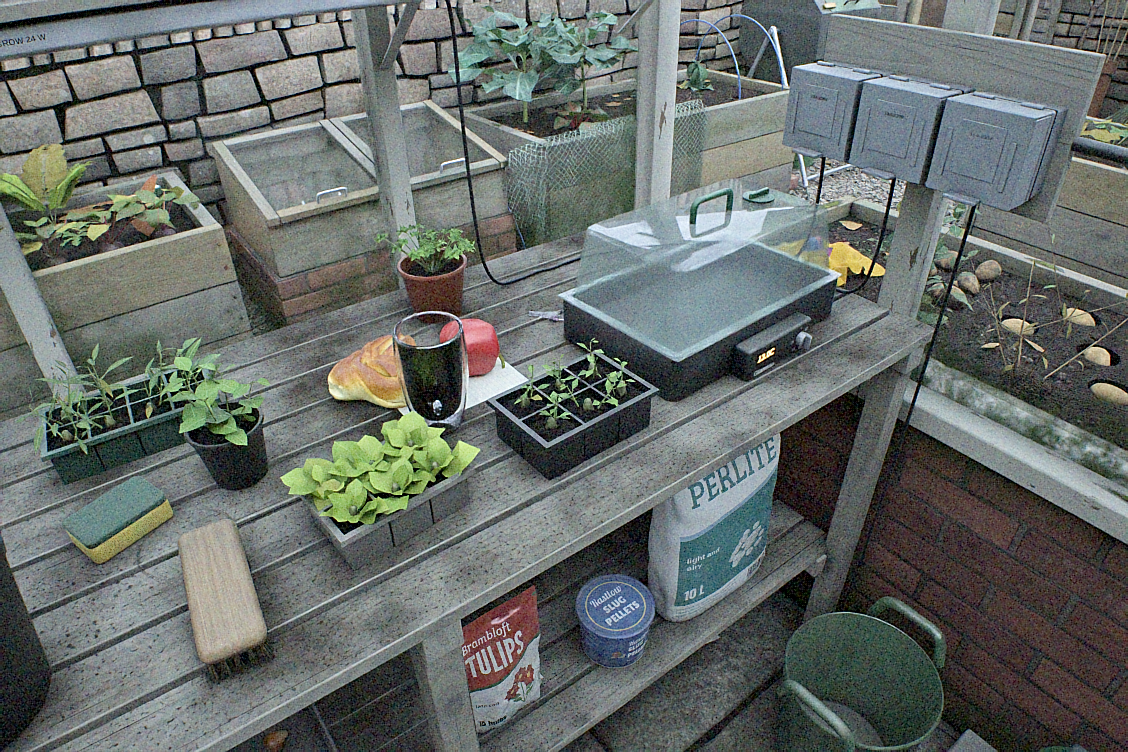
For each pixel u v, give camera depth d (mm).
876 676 1335
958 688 1335
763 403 947
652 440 904
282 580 716
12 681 552
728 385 983
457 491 781
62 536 769
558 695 1140
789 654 1278
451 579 714
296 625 681
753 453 1158
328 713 1118
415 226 1133
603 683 1156
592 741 1378
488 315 1161
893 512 1325
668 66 1430
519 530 768
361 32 1071
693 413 934
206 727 583
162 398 907
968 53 936
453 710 786
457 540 767
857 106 1006
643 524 1449
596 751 1360
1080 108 850
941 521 1242
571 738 1087
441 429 821
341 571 725
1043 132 842
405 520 745
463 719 807
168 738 575
